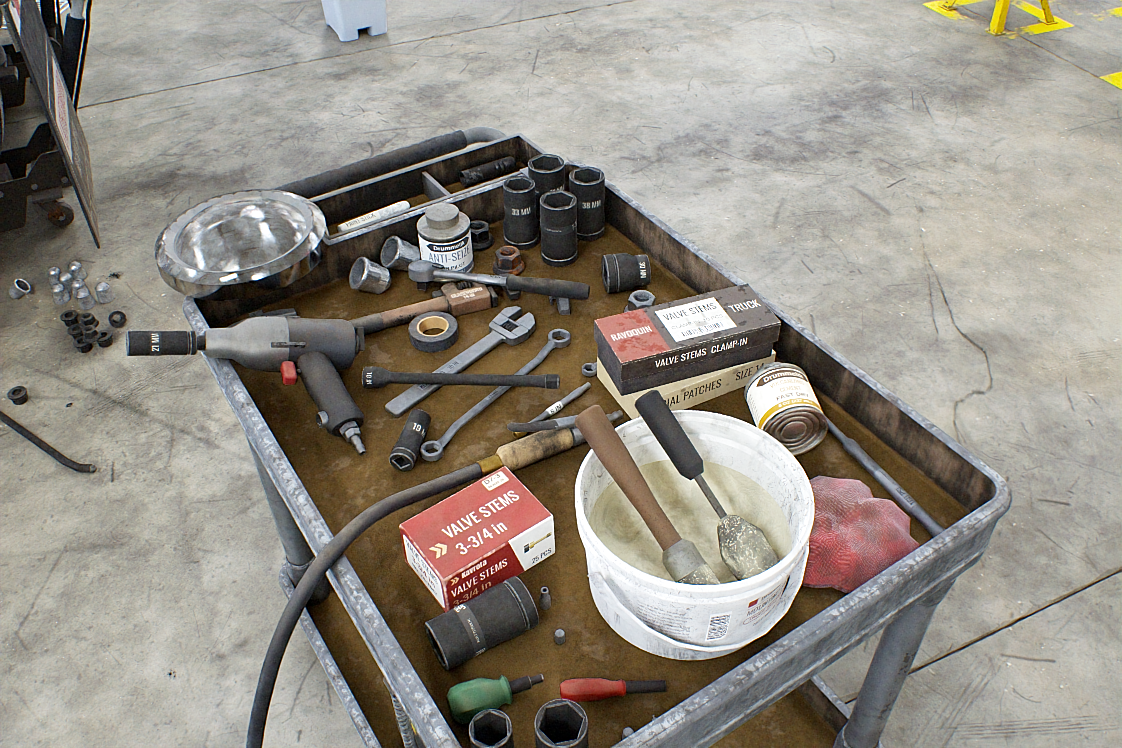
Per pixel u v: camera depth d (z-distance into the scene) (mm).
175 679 1792
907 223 2908
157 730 1715
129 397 2377
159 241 1313
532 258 1437
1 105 2528
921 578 971
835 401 1190
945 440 1056
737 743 1488
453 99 3563
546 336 1301
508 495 1011
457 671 926
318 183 1500
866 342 2494
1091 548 1987
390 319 1304
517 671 926
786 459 953
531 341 1293
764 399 1113
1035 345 2477
